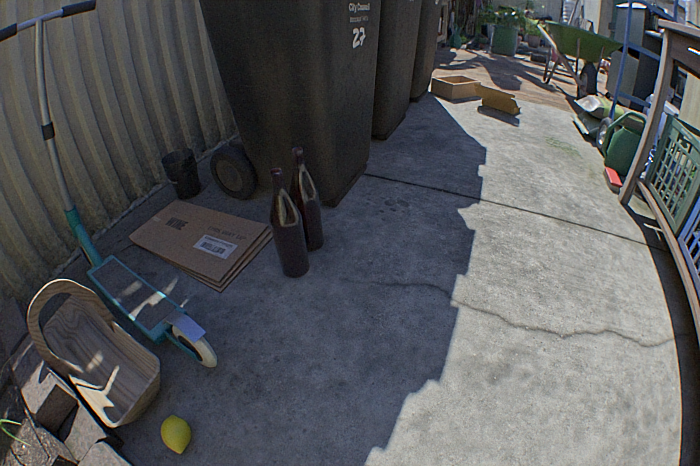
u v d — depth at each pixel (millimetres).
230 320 674
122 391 491
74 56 642
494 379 540
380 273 780
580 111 1925
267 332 651
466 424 476
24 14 382
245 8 612
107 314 538
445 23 3846
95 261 701
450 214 957
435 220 937
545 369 539
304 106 747
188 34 1052
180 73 1091
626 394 443
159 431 454
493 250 825
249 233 874
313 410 515
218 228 896
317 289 745
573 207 971
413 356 598
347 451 454
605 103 1393
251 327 660
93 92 781
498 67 3029
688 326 513
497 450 428
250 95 788
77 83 693
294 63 673
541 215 940
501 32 4231
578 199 1009
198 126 1302
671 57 564
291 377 568
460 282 744
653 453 302
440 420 488
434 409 506
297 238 892
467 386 536
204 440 454
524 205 986
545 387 508
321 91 712
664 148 700
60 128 686
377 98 1228
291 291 742
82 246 720
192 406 506
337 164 892
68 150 739
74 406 389
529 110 1818
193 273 767
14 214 582
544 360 555
